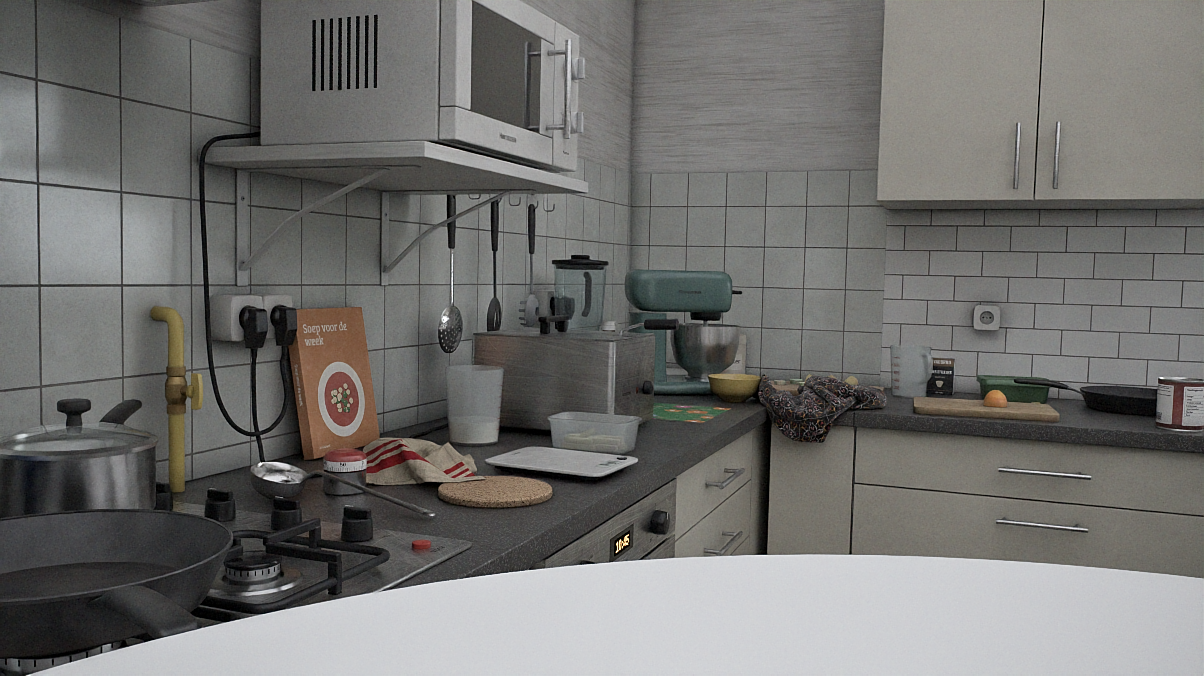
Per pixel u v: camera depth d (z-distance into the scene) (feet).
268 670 1.139
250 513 4.299
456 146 4.979
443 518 4.368
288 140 5.100
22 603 2.247
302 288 5.762
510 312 8.290
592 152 9.889
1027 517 7.869
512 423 6.683
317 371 5.712
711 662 1.193
